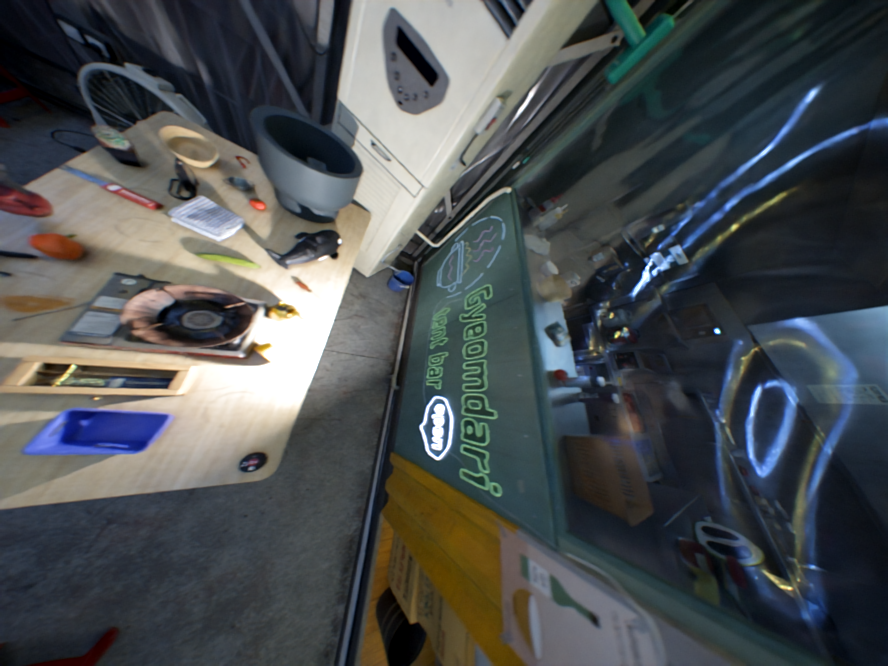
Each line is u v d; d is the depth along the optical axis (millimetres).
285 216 1021
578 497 638
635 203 1589
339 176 851
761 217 1633
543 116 1158
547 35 670
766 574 1647
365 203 1327
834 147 1194
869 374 1238
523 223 1204
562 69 1869
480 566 658
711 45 893
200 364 687
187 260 760
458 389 1051
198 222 763
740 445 1943
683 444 2212
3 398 490
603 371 3011
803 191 1431
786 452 1760
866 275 1705
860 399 1234
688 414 2251
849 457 1208
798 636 1507
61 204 642
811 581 1531
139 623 854
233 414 689
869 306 1686
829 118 1083
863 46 872
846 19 817
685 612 361
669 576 700
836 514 1538
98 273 635
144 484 553
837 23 826
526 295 898
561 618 468
